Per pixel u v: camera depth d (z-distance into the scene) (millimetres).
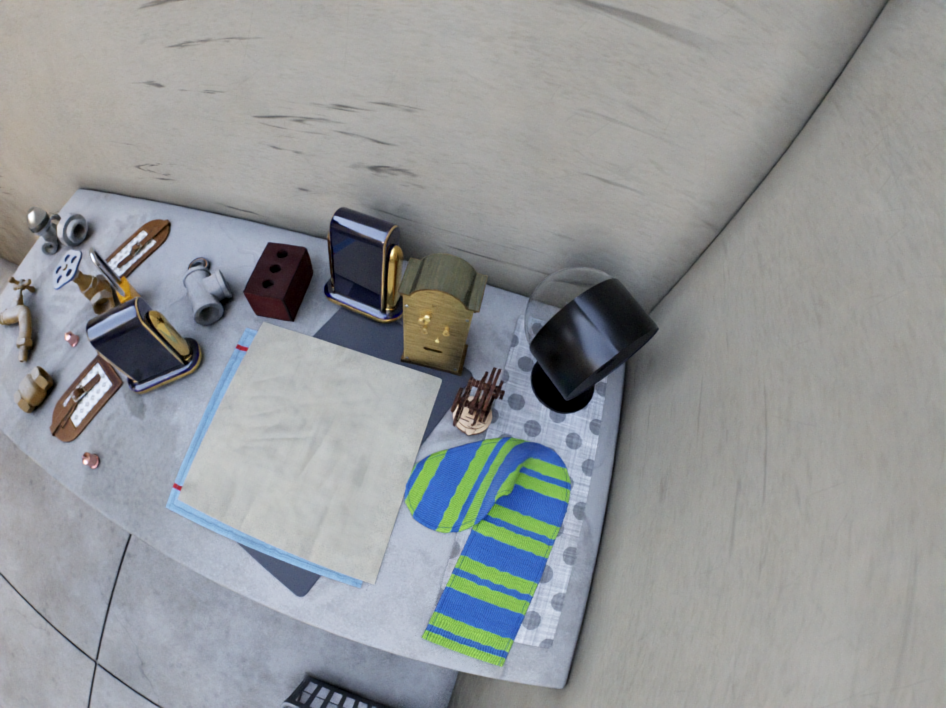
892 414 122
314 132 366
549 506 400
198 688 689
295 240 508
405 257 515
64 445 349
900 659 70
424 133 343
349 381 432
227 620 784
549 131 310
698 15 185
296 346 441
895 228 130
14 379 364
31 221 391
